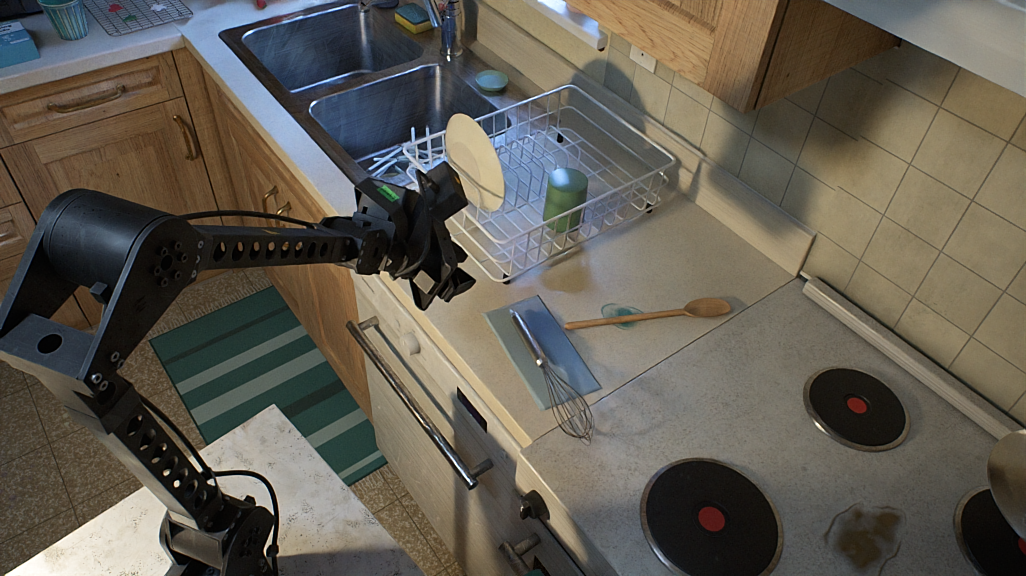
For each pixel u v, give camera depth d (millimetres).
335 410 2228
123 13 1981
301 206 1776
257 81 1789
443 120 1966
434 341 1314
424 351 1385
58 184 2007
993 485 975
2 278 2061
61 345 531
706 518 1057
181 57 1993
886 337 1277
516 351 1257
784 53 920
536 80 1829
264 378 2296
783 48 911
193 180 2230
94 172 2039
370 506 2030
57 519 1967
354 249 904
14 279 540
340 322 1918
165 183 2183
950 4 589
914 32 619
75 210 547
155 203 2202
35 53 1798
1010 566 1029
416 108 1929
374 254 955
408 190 993
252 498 850
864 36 1018
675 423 1172
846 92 1188
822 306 1354
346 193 1521
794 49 928
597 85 1661
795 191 1345
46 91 1846
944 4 592
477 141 1343
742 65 923
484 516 1500
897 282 1250
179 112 2079
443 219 985
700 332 1307
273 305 2502
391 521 2003
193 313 2470
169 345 2367
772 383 1235
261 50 1992
